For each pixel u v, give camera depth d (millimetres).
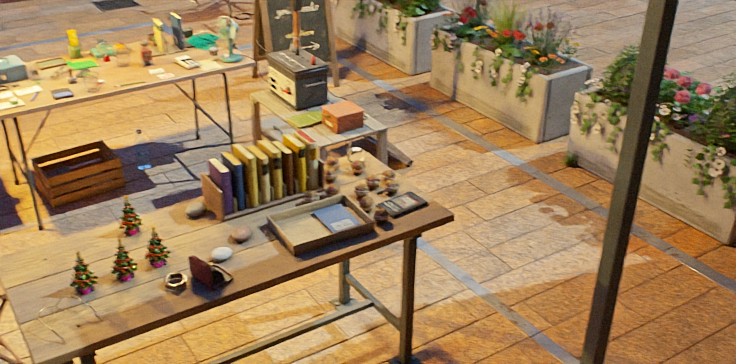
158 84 4350
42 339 2449
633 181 2855
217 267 2777
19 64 4331
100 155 4954
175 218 3070
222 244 2912
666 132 4375
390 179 3282
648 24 2600
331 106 4159
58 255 2848
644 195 4639
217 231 2989
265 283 2716
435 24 5925
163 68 4524
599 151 4850
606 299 3106
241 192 3059
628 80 4626
